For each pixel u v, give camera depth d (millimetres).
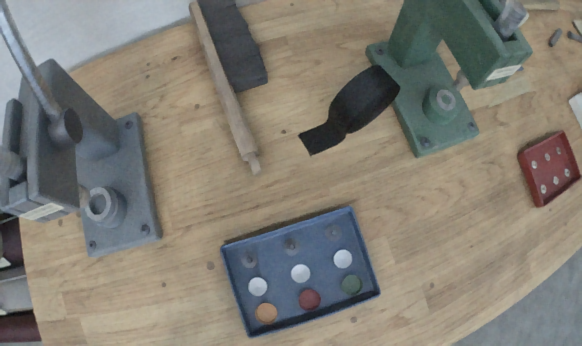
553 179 411
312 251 393
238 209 412
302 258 390
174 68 476
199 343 360
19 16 326
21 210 209
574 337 1052
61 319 358
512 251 387
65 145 240
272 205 413
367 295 375
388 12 511
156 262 390
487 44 248
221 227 405
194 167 428
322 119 447
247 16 505
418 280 382
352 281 379
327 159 430
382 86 358
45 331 349
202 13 468
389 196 415
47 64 253
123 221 384
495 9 256
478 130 420
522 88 467
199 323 368
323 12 507
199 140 439
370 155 432
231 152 434
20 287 697
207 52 438
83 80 477
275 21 501
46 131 228
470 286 375
